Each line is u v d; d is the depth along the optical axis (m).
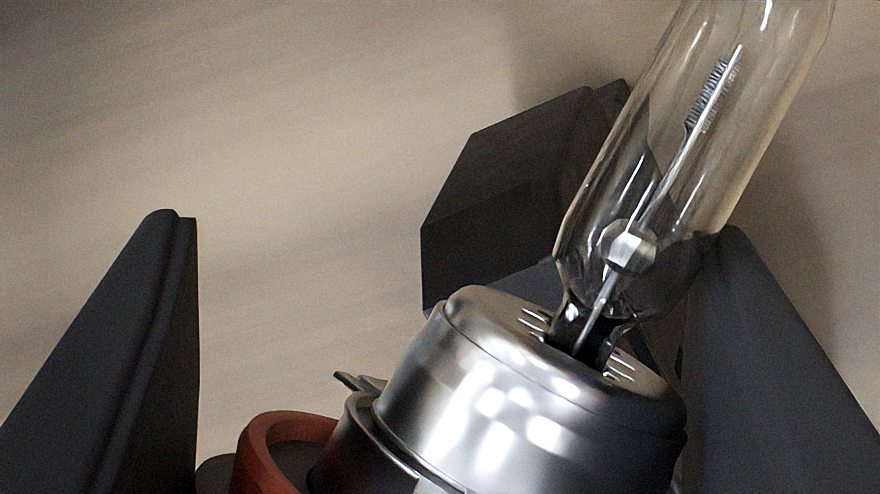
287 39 0.228
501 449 0.123
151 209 0.236
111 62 0.231
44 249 0.239
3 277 0.241
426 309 0.183
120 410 0.112
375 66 0.228
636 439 0.125
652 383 0.132
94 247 0.239
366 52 0.228
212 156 0.233
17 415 0.110
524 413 0.123
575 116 0.201
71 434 0.109
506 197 0.187
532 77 0.227
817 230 0.230
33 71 0.232
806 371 0.120
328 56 0.228
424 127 0.230
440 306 0.130
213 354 0.242
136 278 0.124
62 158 0.235
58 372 0.114
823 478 0.110
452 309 0.128
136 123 0.233
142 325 0.120
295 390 0.242
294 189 0.234
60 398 0.112
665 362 0.196
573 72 0.226
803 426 0.115
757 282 0.129
